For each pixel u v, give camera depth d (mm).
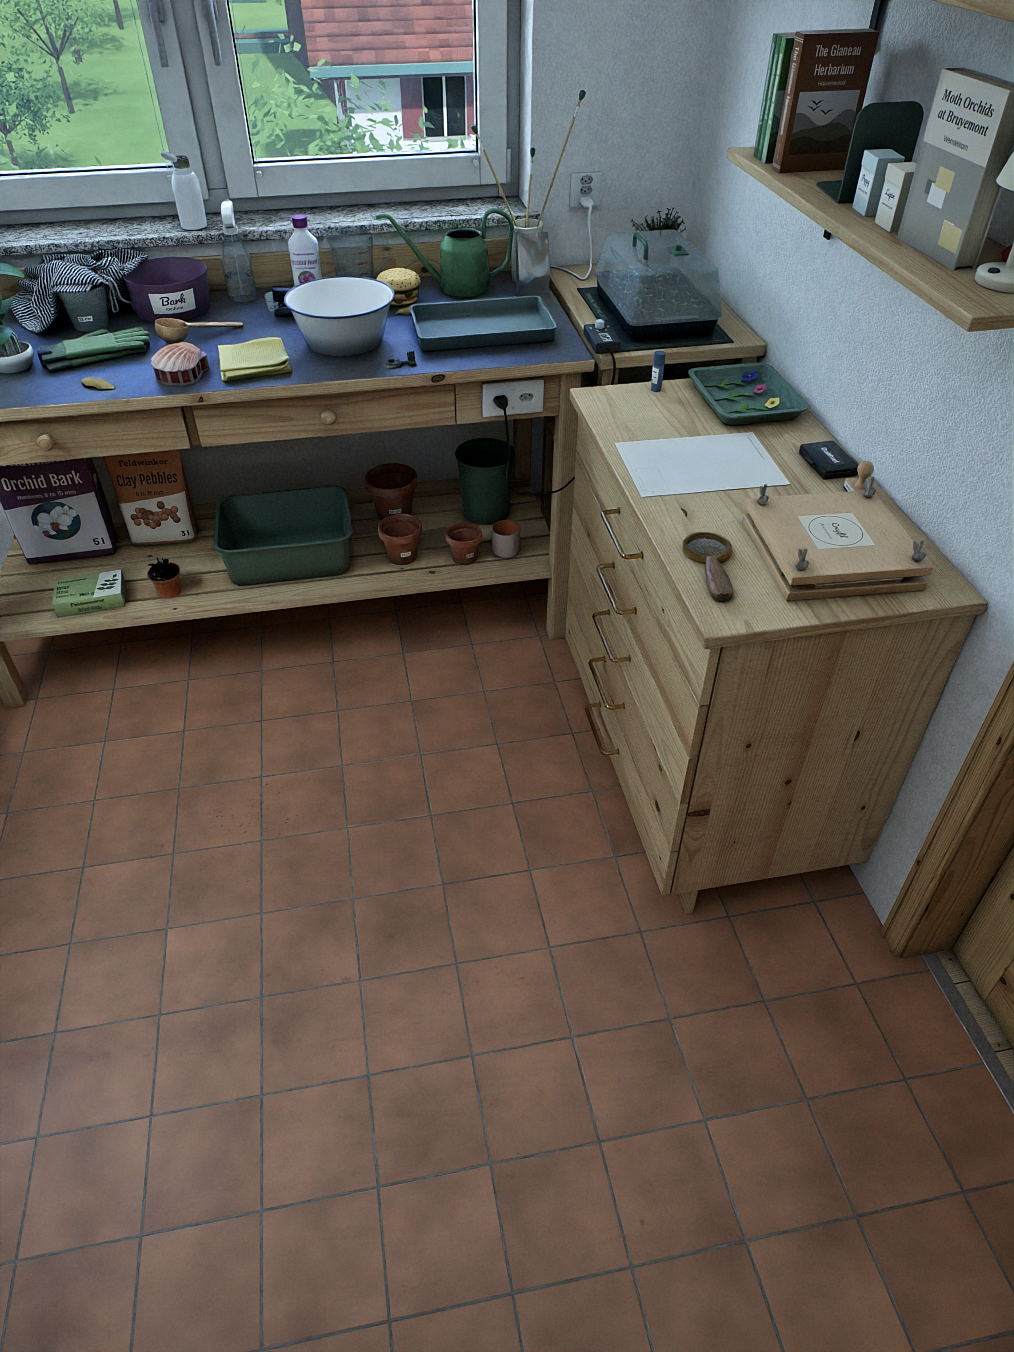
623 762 2136
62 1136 1691
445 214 2453
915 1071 1780
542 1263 1542
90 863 2136
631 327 2172
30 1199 1614
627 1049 1812
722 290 2412
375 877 2107
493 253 2512
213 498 2859
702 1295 1509
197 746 2406
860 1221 1589
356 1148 1676
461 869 2123
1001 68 1365
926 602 1530
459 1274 1531
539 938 1992
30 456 2064
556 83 2292
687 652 1613
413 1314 1490
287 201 2475
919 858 1812
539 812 2246
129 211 2420
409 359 2115
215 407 2070
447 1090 1753
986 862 1755
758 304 2222
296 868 2125
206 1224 1585
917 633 1570
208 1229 1580
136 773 2338
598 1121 1711
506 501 2714
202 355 2060
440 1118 1715
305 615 2804
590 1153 1670
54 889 2083
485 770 2345
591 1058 1799
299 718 2482
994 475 1489
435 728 2454
